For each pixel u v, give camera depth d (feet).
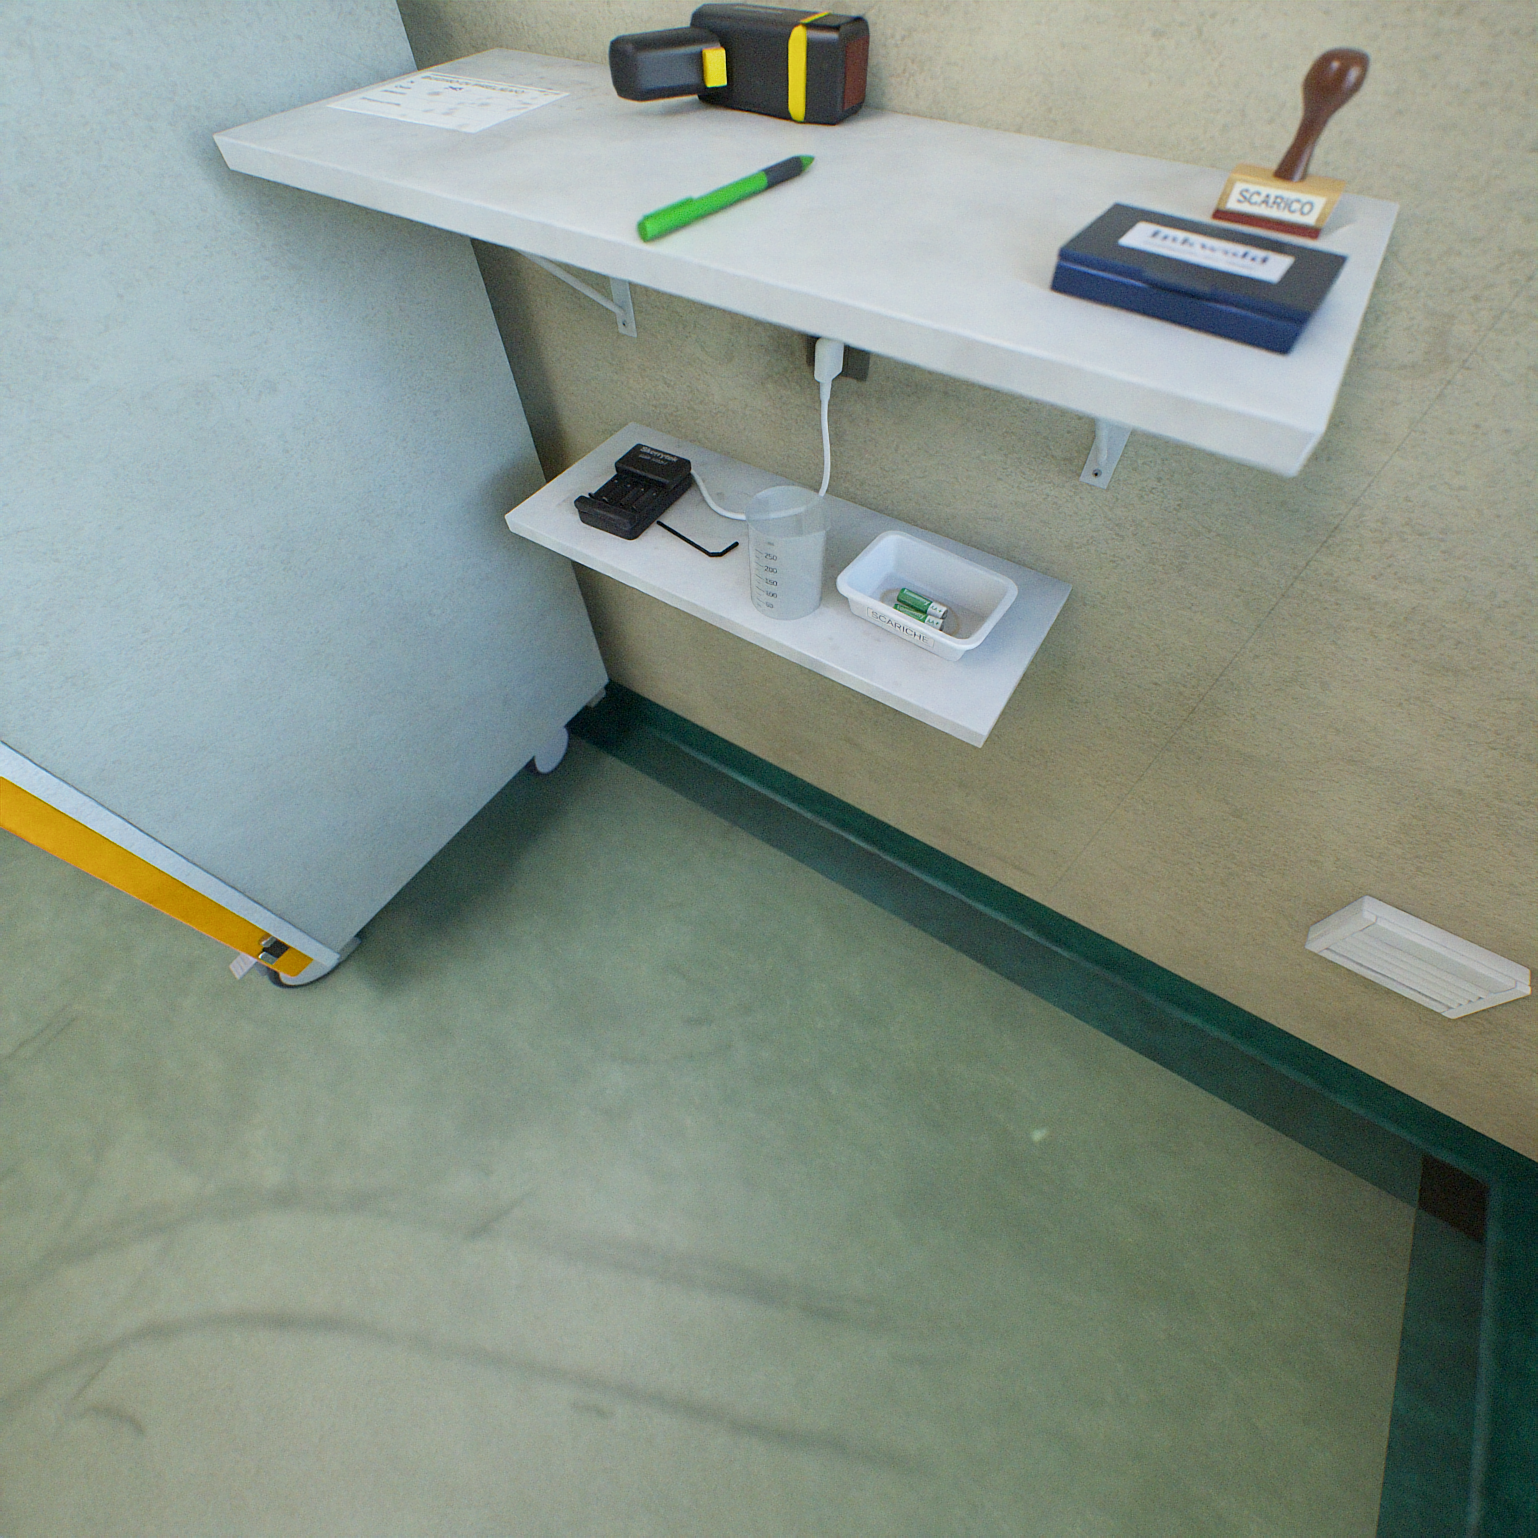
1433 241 1.295
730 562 2.309
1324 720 2.101
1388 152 1.247
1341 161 1.286
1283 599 1.914
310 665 2.536
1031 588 2.228
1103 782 2.807
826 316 1.101
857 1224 3.207
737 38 1.498
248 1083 3.562
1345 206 1.269
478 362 2.562
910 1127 3.429
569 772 4.615
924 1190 3.280
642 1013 3.746
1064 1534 2.640
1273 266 0.988
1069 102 1.432
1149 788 2.693
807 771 4.065
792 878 4.177
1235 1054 3.599
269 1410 2.856
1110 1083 3.531
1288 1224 3.187
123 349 1.724
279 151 1.497
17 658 1.817
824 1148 3.381
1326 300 1.057
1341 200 1.285
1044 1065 3.582
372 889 3.314
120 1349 2.967
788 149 1.458
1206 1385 2.877
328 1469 2.756
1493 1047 2.674
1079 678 2.497
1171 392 0.919
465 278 2.379
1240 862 2.710
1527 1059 2.622
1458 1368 2.891
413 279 2.237
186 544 2.031
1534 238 1.225
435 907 4.093
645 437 2.722
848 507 2.466
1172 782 2.608
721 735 4.330
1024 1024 3.696
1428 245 1.302
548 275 2.492
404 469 2.505
